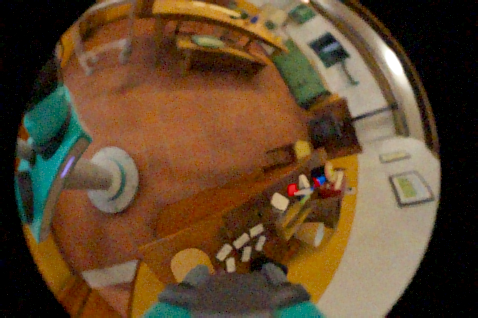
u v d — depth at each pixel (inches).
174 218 17.89
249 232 13.36
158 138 38.56
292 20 53.38
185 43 28.19
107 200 24.75
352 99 59.65
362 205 17.36
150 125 37.39
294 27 59.28
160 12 11.87
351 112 65.97
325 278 9.44
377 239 7.55
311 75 68.90
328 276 9.42
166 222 16.22
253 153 57.73
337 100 72.79
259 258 12.69
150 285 16.70
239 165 53.03
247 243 13.10
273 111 71.62
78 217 18.96
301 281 11.44
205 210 17.00
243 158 54.53
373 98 39.86
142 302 10.92
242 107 58.88
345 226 16.30
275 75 86.20
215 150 48.58
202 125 47.22
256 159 58.13
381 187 15.85
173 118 41.82
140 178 34.25
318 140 86.77
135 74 33.93
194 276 3.16
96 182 16.78
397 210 6.73
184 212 19.40
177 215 18.73
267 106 69.44
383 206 11.28
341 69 53.41
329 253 13.36
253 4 46.99
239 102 58.48
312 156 23.99
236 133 54.58
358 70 39.10
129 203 30.37
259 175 52.13
